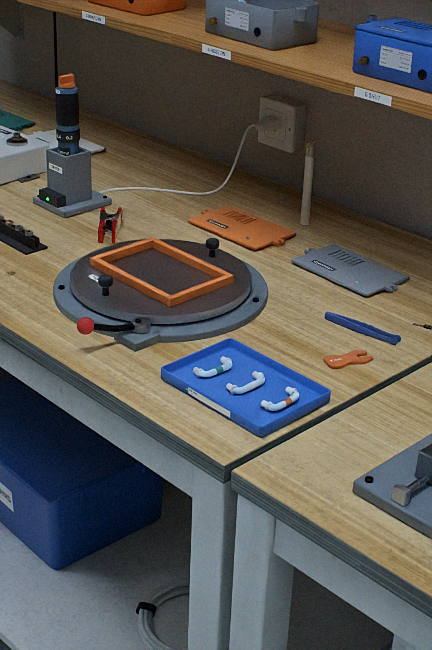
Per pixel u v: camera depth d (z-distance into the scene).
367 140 1.749
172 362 1.288
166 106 2.091
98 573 1.858
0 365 1.458
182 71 2.027
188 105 2.044
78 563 1.879
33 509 1.833
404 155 1.703
